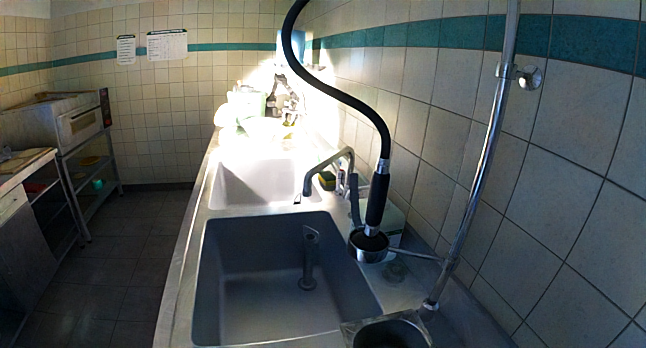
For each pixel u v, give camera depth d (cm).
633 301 17.5
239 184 146.5
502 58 32.9
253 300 91.1
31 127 127.1
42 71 168.0
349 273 79.4
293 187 156.1
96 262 157.4
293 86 253.1
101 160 214.8
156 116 240.5
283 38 39.0
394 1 74.3
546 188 34.3
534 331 33.2
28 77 148.7
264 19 233.3
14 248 87.1
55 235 141.6
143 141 245.8
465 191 53.7
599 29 21.9
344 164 121.5
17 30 121.7
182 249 71.2
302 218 98.9
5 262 75.5
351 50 111.4
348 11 110.9
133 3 190.3
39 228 113.1
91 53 194.6
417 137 70.7
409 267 71.8
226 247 95.1
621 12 17.9
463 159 54.1
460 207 55.3
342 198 109.2
